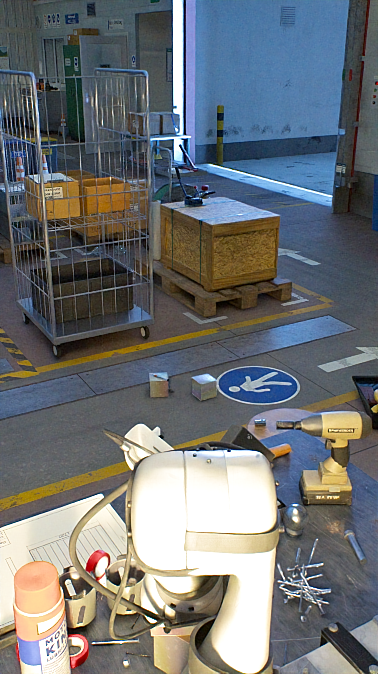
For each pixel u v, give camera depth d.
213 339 4.534
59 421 3.531
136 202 6.616
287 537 1.530
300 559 1.464
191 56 10.677
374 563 1.453
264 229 4.996
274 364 4.174
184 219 5.091
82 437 3.386
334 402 3.723
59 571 1.429
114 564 1.341
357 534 1.540
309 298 5.285
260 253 5.077
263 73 11.550
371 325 4.766
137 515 0.473
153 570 0.483
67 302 4.324
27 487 2.998
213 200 5.521
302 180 10.072
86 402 3.722
